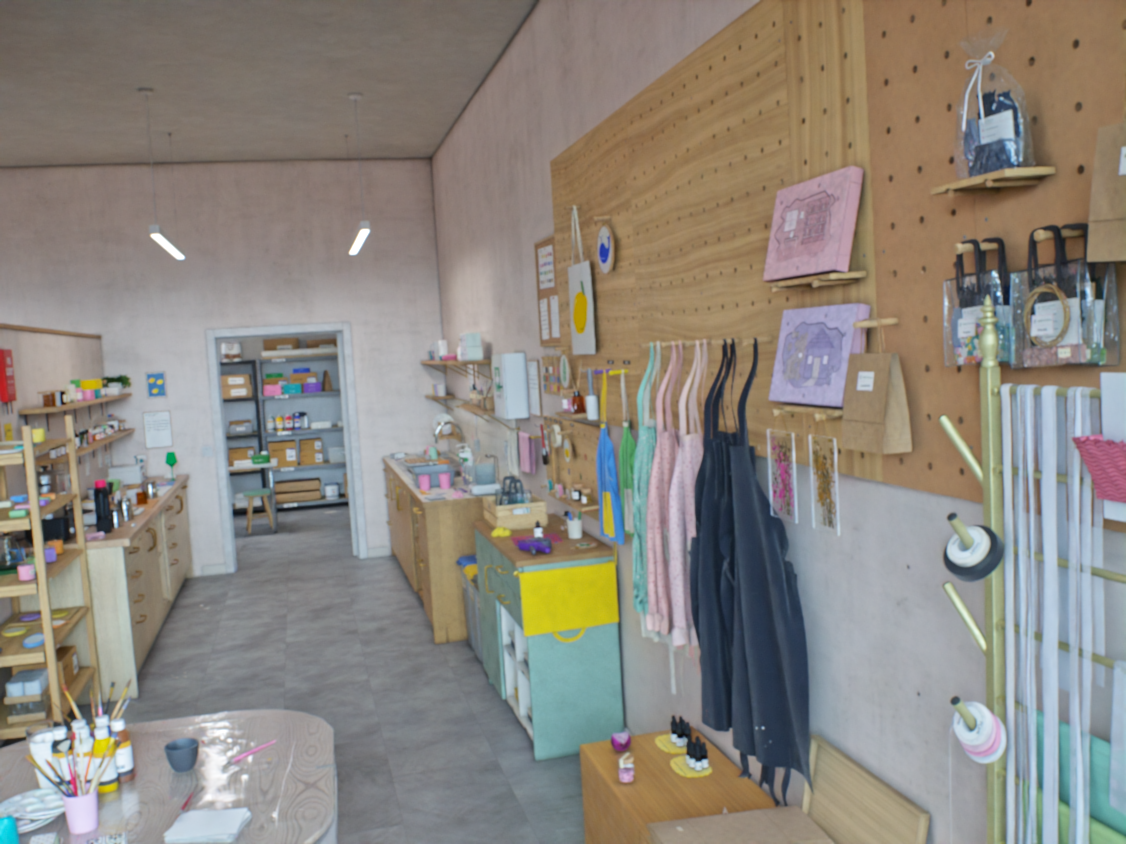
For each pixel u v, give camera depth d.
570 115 4.567
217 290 8.452
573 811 3.852
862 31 2.186
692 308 3.258
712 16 3.016
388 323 8.847
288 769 2.583
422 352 8.941
